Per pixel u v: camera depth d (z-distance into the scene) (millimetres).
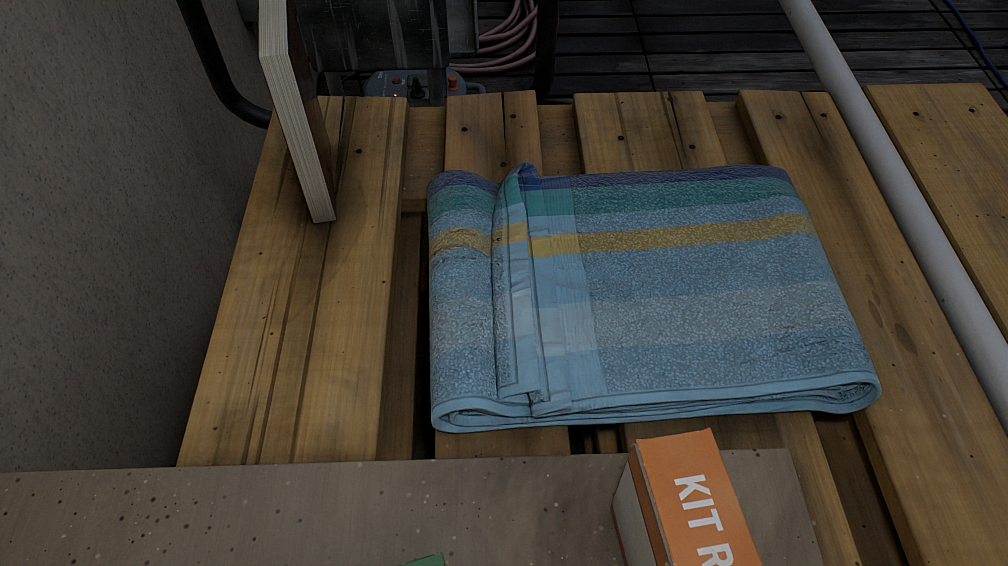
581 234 578
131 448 910
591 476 465
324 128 660
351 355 540
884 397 519
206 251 1167
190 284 1102
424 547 435
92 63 841
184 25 1103
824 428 660
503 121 750
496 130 707
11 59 697
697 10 2162
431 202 599
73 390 787
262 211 635
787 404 508
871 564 583
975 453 492
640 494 366
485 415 497
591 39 2060
